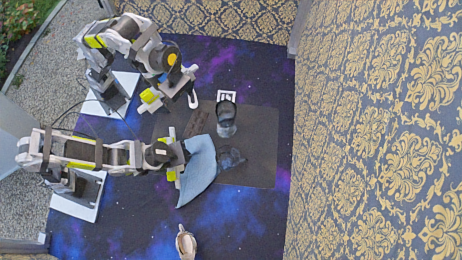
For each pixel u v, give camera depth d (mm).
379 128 320
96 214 769
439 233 163
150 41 520
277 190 848
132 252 736
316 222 518
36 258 581
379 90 329
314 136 654
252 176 863
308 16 881
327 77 597
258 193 842
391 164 275
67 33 2302
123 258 724
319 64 682
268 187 848
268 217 807
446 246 149
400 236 223
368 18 372
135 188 833
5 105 1336
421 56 227
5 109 1323
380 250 254
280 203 828
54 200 772
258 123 951
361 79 397
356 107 409
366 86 375
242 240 772
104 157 574
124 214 790
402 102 266
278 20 995
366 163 345
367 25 377
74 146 513
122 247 740
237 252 755
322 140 581
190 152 844
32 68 2093
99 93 889
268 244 768
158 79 573
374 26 350
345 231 367
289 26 1016
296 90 989
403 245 212
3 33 2304
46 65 2105
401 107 268
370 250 277
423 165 211
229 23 1054
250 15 994
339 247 373
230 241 770
